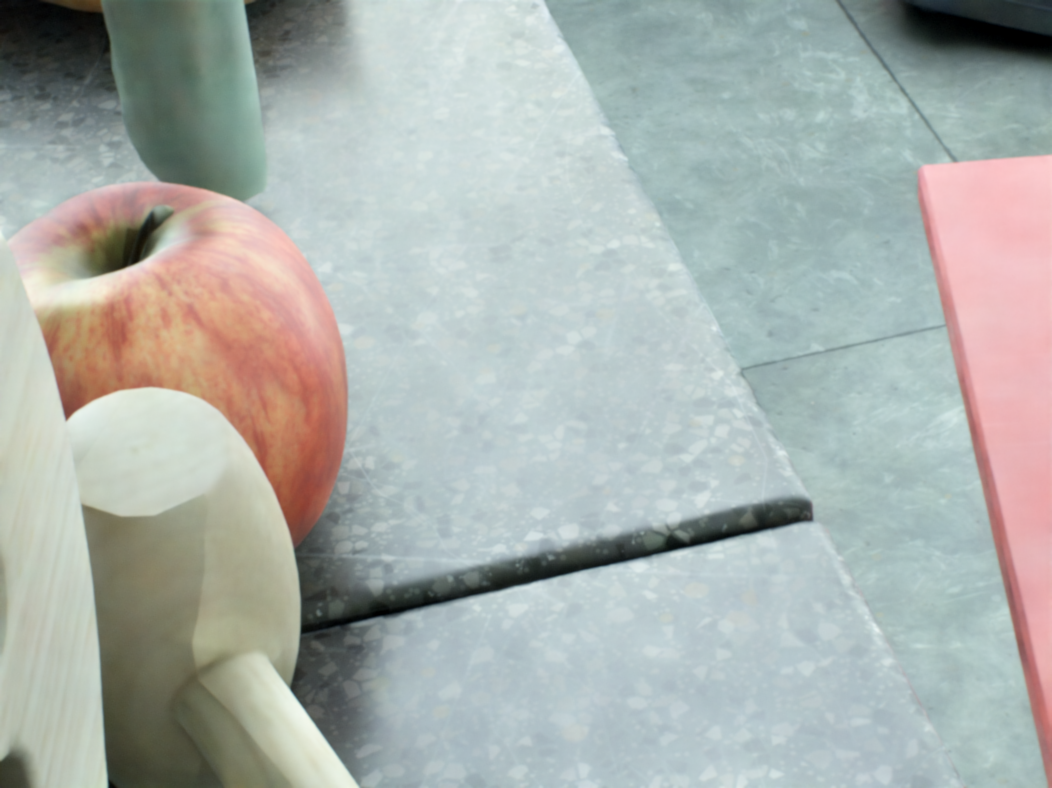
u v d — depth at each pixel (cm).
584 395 50.7
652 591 46.2
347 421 50.7
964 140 211.7
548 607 46.1
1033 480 67.0
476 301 53.4
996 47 222.4
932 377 188.1
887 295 196.3
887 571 172.6
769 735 43.2
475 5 62.9
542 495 48.5
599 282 53.6
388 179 57.3
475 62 60.8
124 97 54.2
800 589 45.9
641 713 43.8
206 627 39.4
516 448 49.6
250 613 39.9
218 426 39.6
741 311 196.3
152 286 43.7
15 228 57.0
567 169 57.0
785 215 205.6
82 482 38.8
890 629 168.3
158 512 38.5
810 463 181.8
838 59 223.1
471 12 62.6
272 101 60.2
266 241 45.5
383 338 52.7
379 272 54.5
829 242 202.3
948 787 42.0
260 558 39.8
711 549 46.9
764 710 43.7
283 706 39.5
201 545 38.8
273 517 40.2
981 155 209.8
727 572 46.4
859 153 211.6
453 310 53.3
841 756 42.7
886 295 196.3
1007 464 67.6
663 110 219.2
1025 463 67.5
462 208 56.1
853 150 212.0
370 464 49.6
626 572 46.6
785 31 227.5
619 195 56.0
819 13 229.3
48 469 33.2
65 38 63.4
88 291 43.9
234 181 55.1
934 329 192.5
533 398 50.8
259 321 44.1
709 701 43.9
